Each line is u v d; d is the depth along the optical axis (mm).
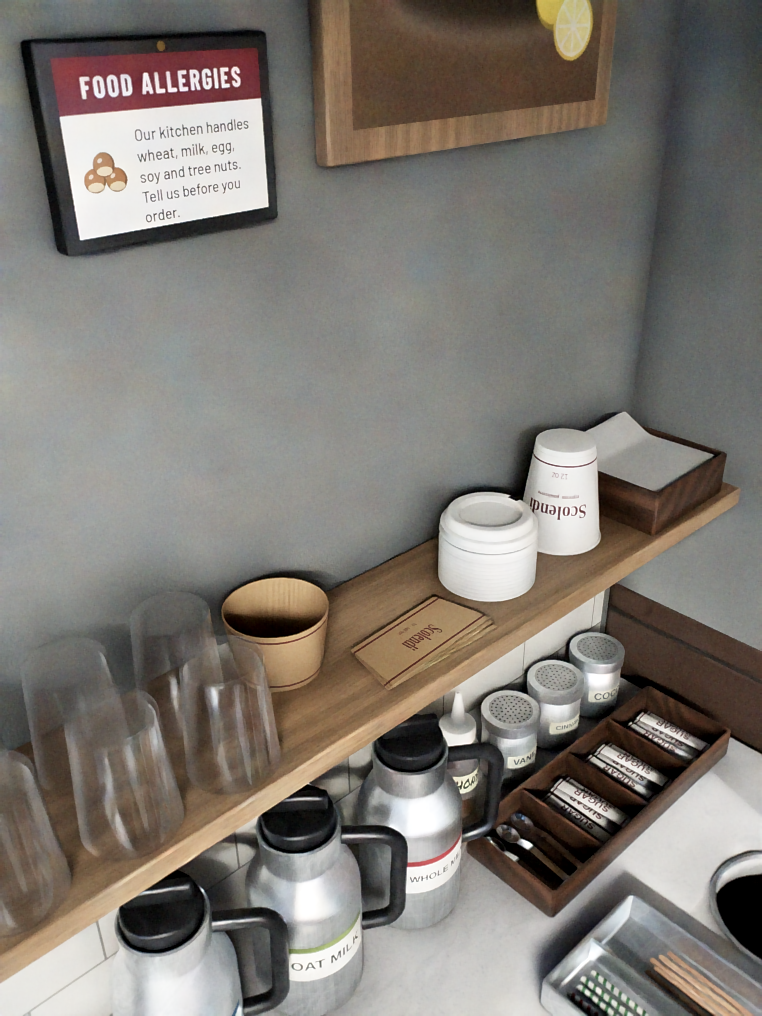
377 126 731
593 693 1234
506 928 975
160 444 718
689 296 1077
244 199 672
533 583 912
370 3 687
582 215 980
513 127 836
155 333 681
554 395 1060
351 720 743
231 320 723
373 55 705
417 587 909
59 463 665
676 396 1135
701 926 974
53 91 557
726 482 1124
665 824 1094
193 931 747
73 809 665
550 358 1030
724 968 903
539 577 922
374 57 706
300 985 865
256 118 656
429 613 860
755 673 1188
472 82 783
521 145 878
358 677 790
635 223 1051
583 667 1220
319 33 673
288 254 738
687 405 1128
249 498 799
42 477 660
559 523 945
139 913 733
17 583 675
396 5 703
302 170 719
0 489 641
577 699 1170
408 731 902
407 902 951
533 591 900
